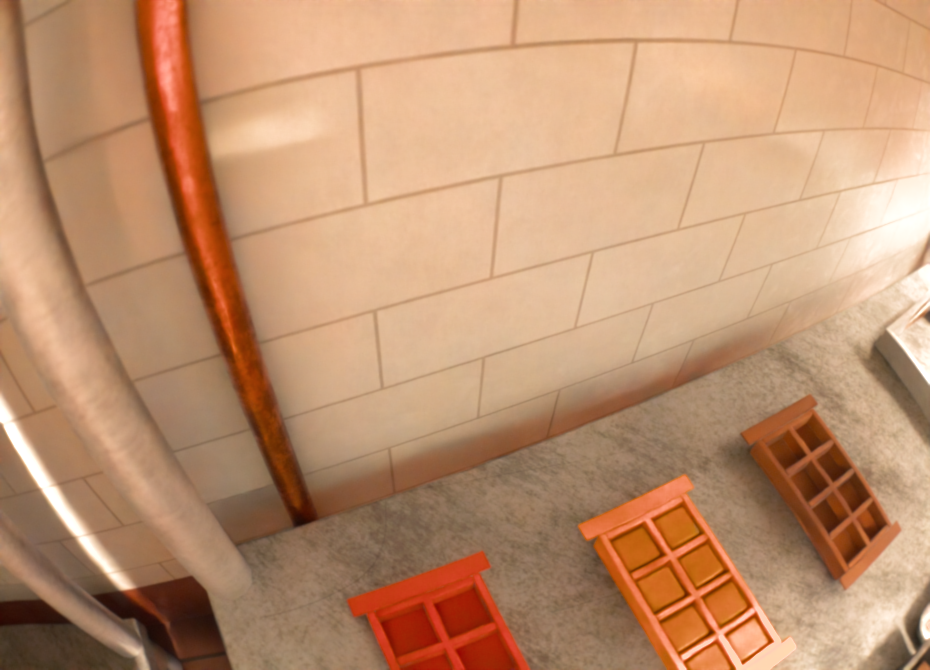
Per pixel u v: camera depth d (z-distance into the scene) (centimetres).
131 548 42.7
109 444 23.1
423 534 43.3
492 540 43.3
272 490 44.9
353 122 26.9
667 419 51.3
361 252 32.6
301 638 37.1
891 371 56.1
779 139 40.8
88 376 20.4
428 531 43.5
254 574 40.0
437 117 28.6
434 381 43.6
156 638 53.3
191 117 20.6
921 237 72.7
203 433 37.1
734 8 30.2
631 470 47.7
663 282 47.3
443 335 40.5
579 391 53.9
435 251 34.9
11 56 11.0
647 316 49.9
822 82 38.0
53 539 37.5
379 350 38.8
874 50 37.5
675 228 43.0
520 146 32.0
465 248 35.7
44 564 29.5
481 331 41.9
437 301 37.9
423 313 38.1
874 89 41.4
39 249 16.2
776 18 31.8
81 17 16.6
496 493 46.0
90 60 18.5
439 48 25.9
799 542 42.9
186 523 29.9
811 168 45.4
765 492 46.3
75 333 19.2
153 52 17.8
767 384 54.4
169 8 16.9
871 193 53.9
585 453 48.7
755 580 40.9
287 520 49.0
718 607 37.8
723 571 40.6
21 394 27.6
